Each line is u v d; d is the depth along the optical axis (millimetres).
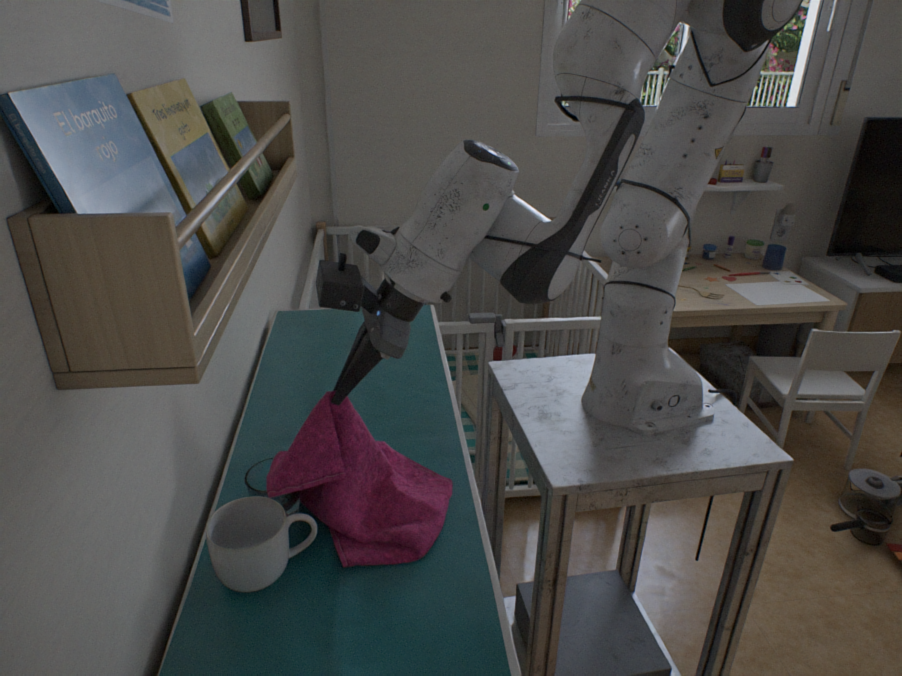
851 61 2541
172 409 785
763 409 2600
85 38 584
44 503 483
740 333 2944
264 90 1560
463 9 2308
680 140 860
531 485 2009
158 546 719
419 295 717
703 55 813
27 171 477
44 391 489
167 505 754
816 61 2539
